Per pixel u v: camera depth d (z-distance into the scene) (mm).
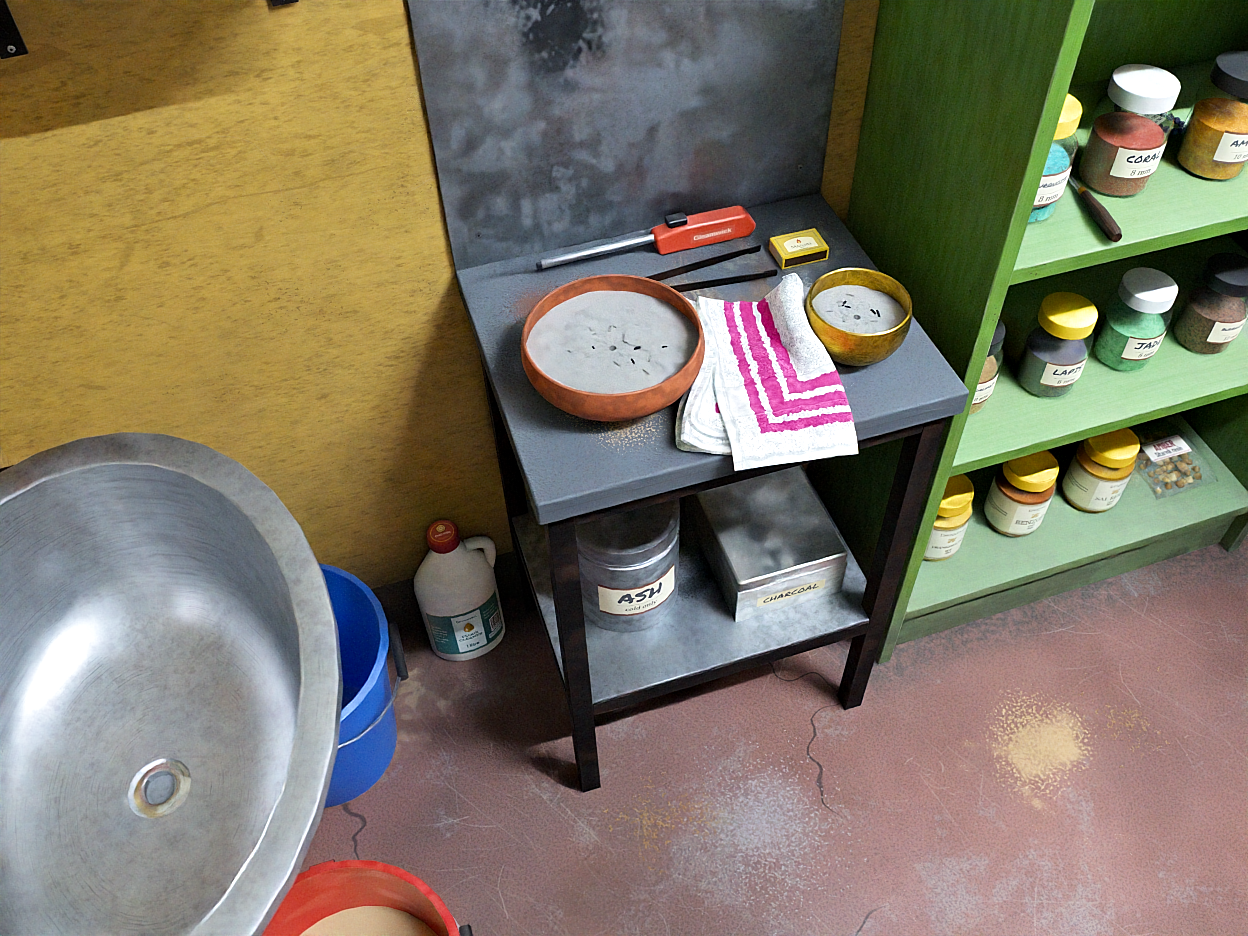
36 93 868
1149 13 1153
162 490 736
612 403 925
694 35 1013
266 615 756
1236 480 1560
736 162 1139
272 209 1017
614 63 1009
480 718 1476
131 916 658
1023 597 1549
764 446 943
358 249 1080
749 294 1094
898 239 1142
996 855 1332
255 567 728
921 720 1456
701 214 1133
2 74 848
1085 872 1314
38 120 885
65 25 837
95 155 923
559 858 1346
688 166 1124
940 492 1226
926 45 990
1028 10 834
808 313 994
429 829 1375
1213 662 1499
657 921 1292
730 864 1336
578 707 1228
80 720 745
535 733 1460
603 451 960
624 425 980
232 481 710
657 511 1208
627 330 1003
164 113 916
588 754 1324
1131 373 1288
